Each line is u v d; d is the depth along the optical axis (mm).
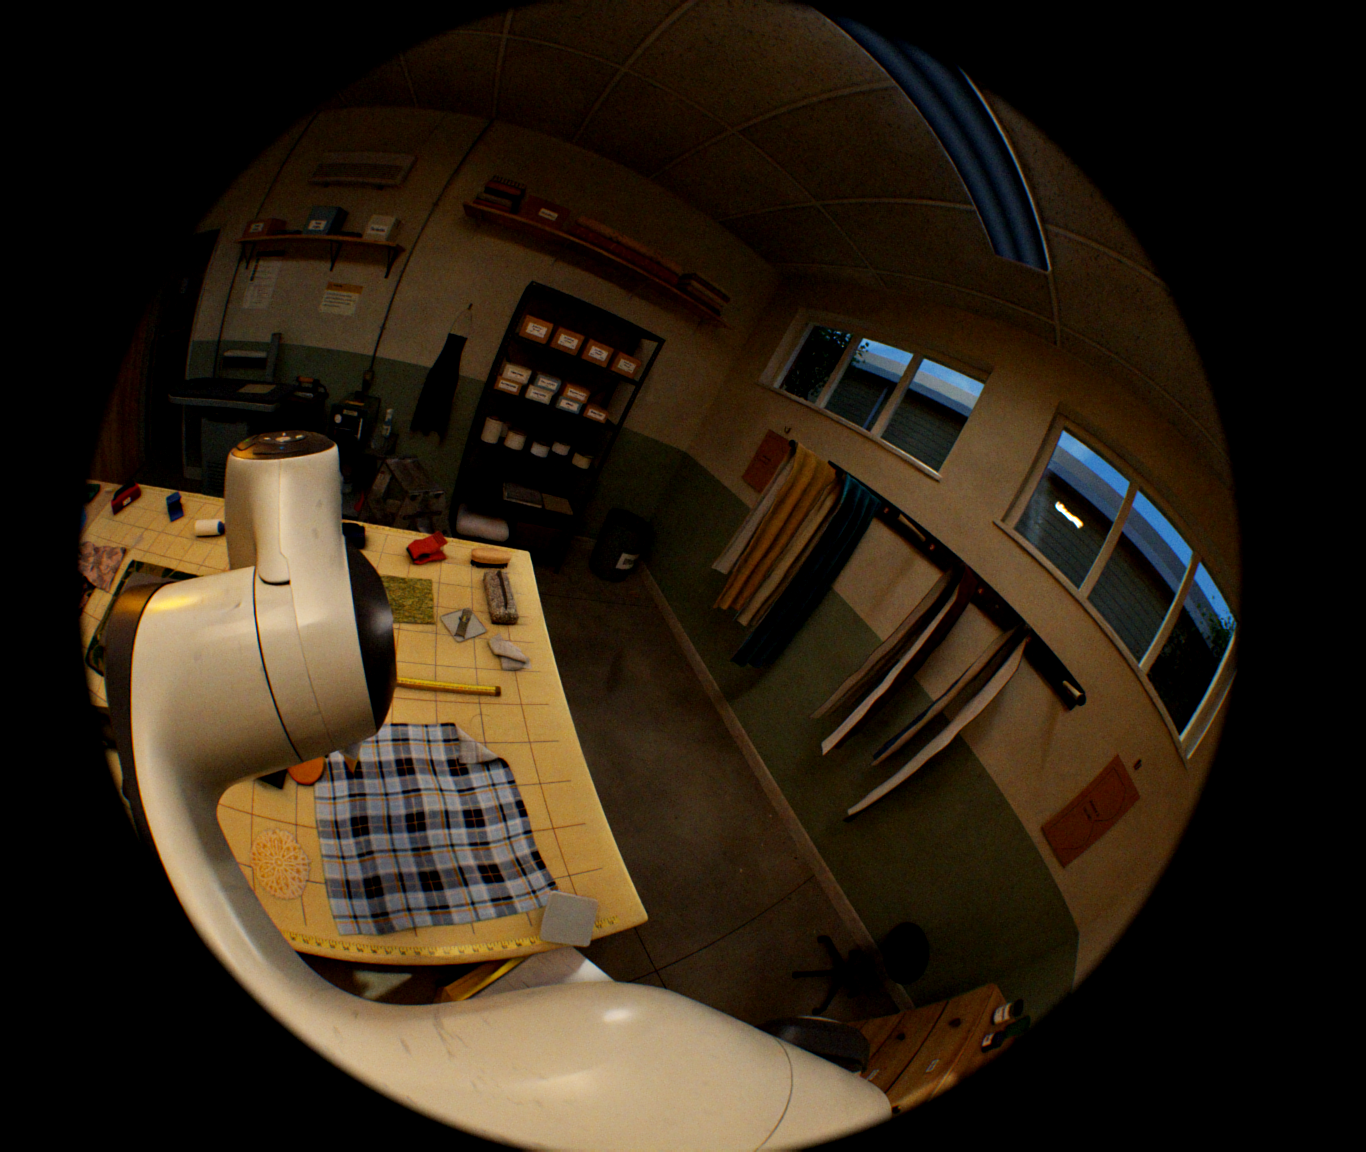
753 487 2469
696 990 830
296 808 314
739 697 2313
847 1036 69
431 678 714
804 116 521
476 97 533
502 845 509
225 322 694
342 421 1463
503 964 603
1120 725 507
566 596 2671
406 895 334
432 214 1189
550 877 498
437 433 2196
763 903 1310
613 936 972
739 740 2228
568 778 700
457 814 512
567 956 460
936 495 1439
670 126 862
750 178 1160
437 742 605
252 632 75
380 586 151
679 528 3090
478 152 986
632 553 3008
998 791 937
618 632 2629
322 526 121
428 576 950
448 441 2271
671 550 3139
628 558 3025
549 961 434
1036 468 1052
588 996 62
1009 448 1106
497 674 828
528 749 711
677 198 1685
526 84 499
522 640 961
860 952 1087
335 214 722
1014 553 1094
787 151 805
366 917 257
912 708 1408
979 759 1066
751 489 2482
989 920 654
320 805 354
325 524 123
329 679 100
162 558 293
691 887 1293
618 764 1738
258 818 240
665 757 1910
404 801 470
